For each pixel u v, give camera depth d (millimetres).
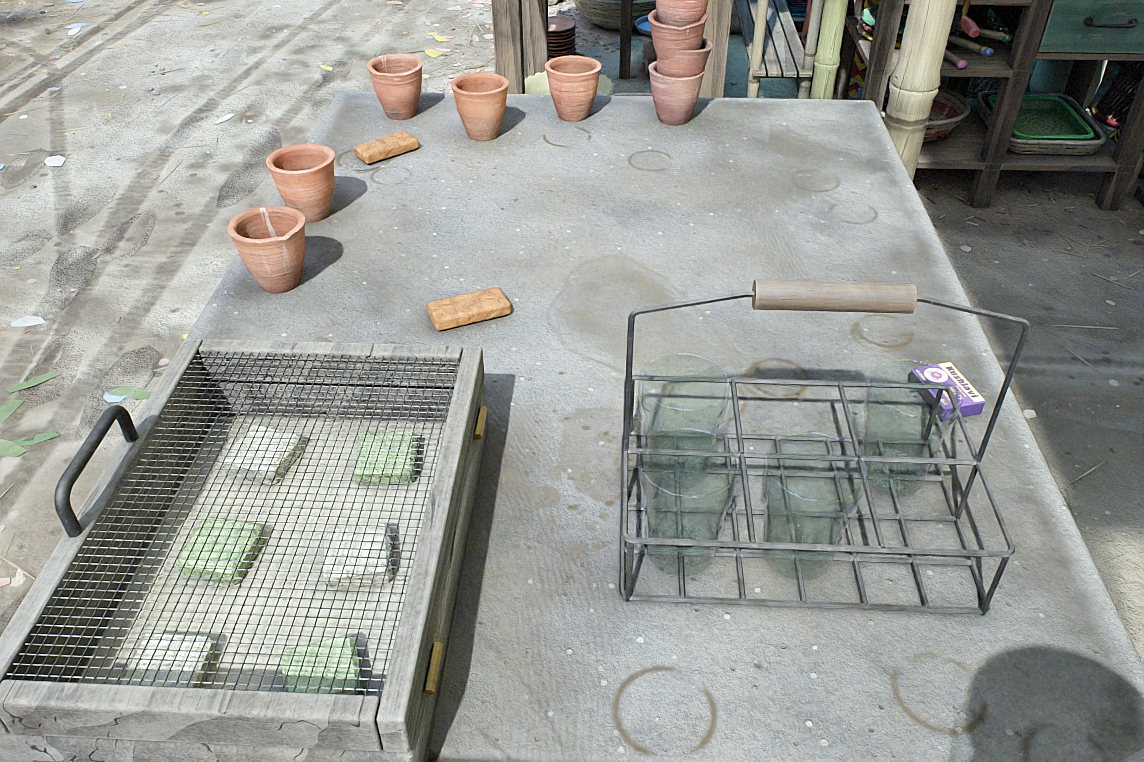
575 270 909
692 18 1076
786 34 2673
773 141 1126
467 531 643
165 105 3336
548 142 1126
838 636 585
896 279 895
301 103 3347
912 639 583
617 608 602
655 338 824
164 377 661
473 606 603
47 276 2482
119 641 570
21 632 497
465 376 661
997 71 2501
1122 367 2174
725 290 882
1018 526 654
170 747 484
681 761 523
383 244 947
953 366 770
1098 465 1924
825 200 1015
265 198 2807
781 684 559
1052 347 2234
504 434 729
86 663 559
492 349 812
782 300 540
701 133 1145
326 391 653
